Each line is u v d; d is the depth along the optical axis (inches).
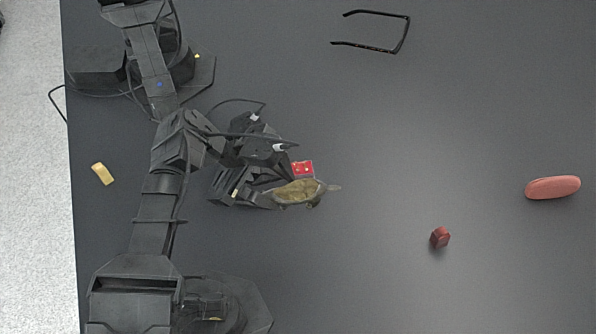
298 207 52.56
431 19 62.11
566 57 59.04
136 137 56.76
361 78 58.91
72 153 56.22
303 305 48.40
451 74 58.67
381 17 62.53
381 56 60.09
